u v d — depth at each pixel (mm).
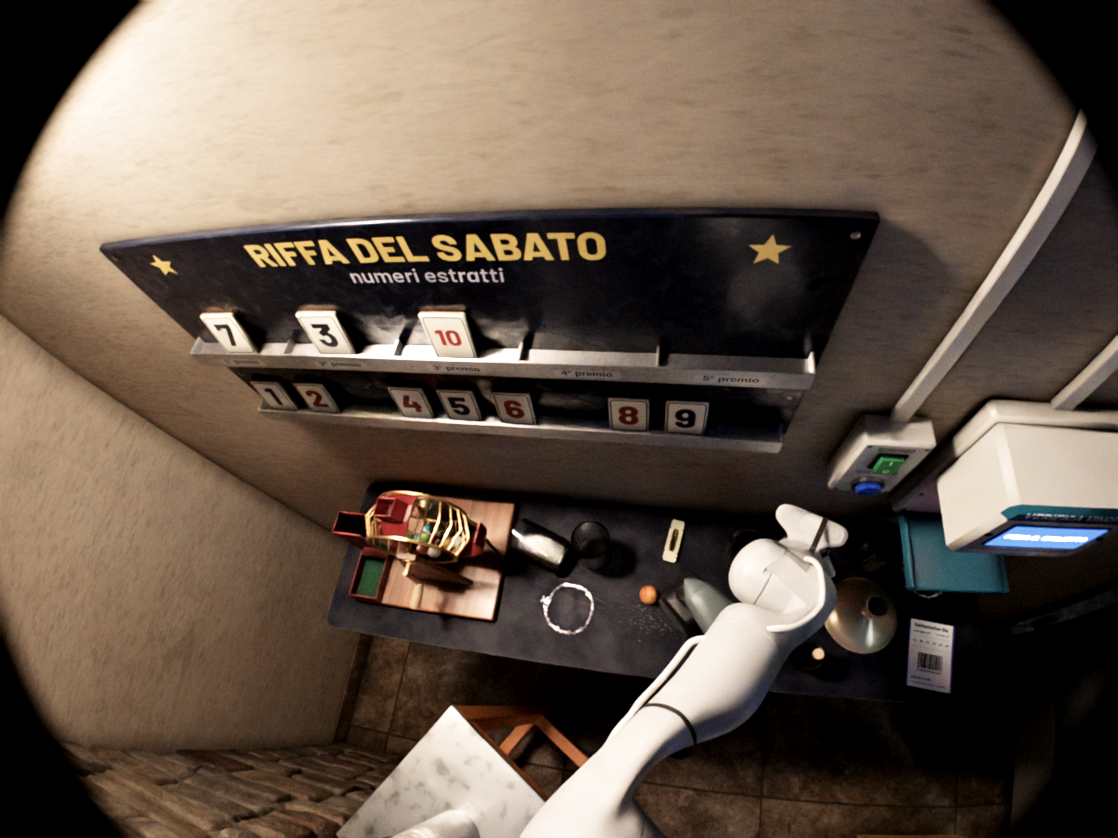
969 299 422
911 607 837
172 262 513
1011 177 317
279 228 456
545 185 394
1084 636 1181
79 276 572
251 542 1302
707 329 498
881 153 326
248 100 351
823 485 801
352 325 576
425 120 356
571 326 524
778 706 1609
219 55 319
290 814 836
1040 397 521
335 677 1682
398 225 435
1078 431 498
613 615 907
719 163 356
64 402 815
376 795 842
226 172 414
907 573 728
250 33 305
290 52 317
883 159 329
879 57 272
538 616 924
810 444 692
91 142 388
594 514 998
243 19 296
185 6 284
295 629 1481
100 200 453
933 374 501
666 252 421
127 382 837
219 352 641
